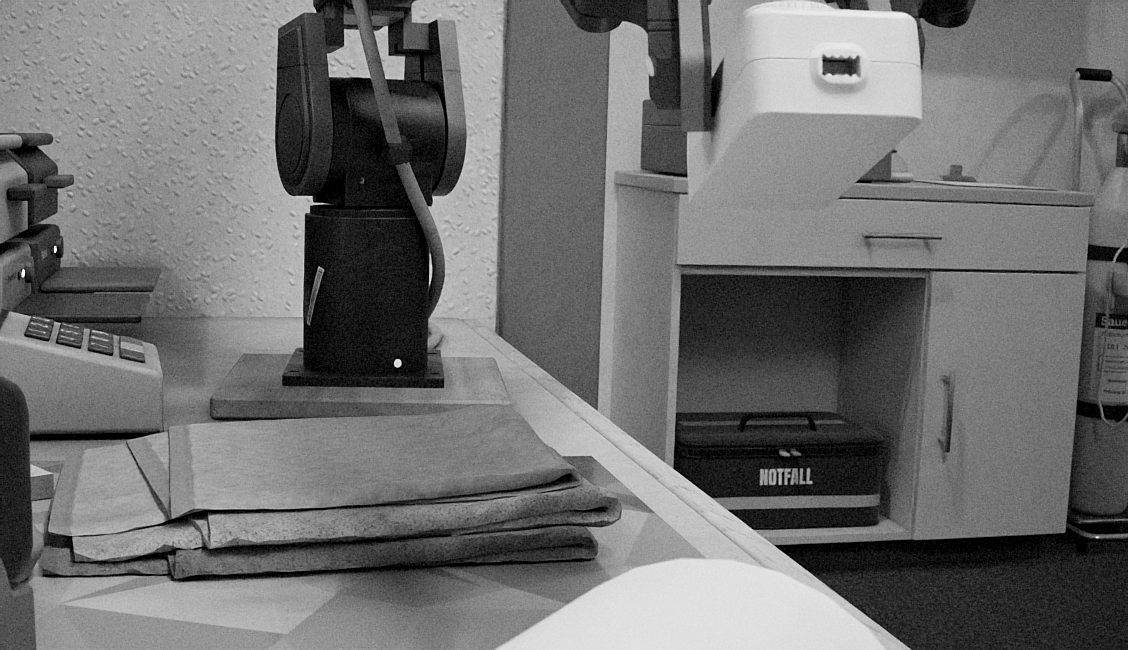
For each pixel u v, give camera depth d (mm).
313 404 725
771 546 527
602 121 1138
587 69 1131
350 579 469
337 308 762
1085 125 3587
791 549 3150
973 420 3121
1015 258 3091
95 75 1069
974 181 3419
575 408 785
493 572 482
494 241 1146
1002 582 3089
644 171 3377
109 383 661
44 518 524
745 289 3450
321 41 744
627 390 3290
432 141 765
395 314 766
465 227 1140
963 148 3527
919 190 3030
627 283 3291
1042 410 3153
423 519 484
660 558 504
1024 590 3033
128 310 797
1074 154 3449
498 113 1134
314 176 746
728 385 3473
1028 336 3122
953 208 3047
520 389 836
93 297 852
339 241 757
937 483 3124
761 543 531
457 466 541
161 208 1092
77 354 656
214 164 1096
